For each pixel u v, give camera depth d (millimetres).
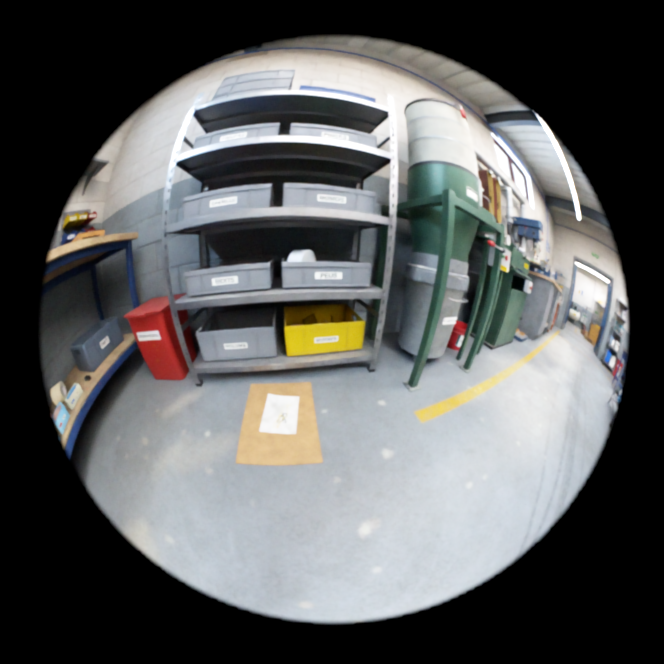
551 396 599
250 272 689
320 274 771
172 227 458
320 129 464
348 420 706
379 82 426
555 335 1737
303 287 783
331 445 593
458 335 1200
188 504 254
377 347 945
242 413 684
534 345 1350
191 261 884
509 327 1235
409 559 169
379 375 988
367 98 373
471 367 1041
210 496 320
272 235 974
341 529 301
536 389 716
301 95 306
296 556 202
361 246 1137
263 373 949
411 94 502
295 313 1117
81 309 354
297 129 445
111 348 519
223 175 680
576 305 3220
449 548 159
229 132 363
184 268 885
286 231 985
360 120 537
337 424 686
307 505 373
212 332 742
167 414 560
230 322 1029
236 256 968
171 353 705
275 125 405
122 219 502
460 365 1068
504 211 1245
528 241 1537
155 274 817
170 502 222
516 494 217
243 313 1030
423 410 743
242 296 672
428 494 379
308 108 435
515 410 622
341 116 510
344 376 974
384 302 841
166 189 364
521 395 711
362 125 578
